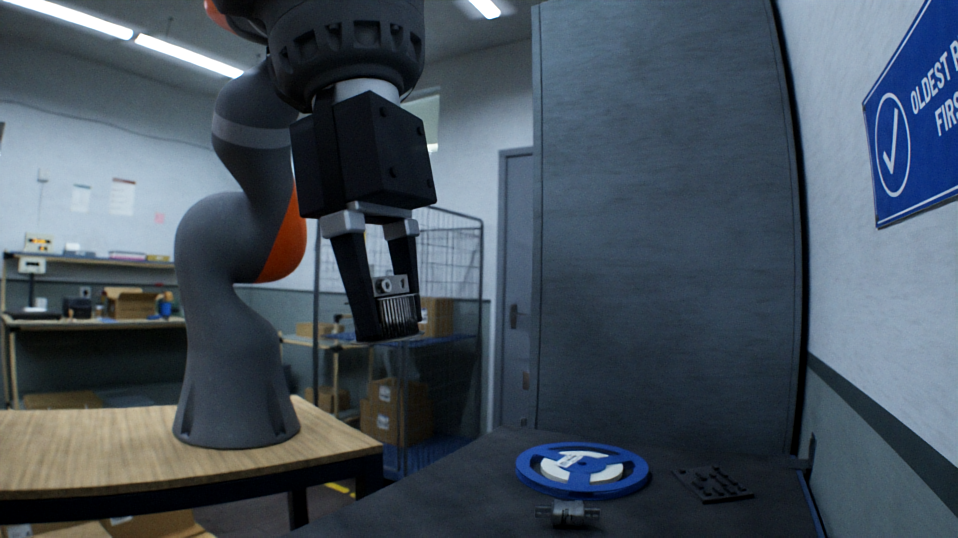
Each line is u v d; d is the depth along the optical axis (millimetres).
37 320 2139
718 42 700
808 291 635
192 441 645
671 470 545
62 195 2713
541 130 865
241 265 729
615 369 763
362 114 237
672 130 739
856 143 365
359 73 248
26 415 600
